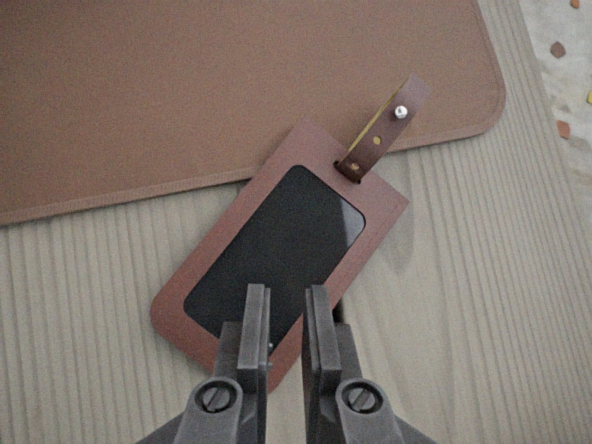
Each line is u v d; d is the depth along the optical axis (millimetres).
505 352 201
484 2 236
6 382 167
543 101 230
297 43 208
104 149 184
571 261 215
